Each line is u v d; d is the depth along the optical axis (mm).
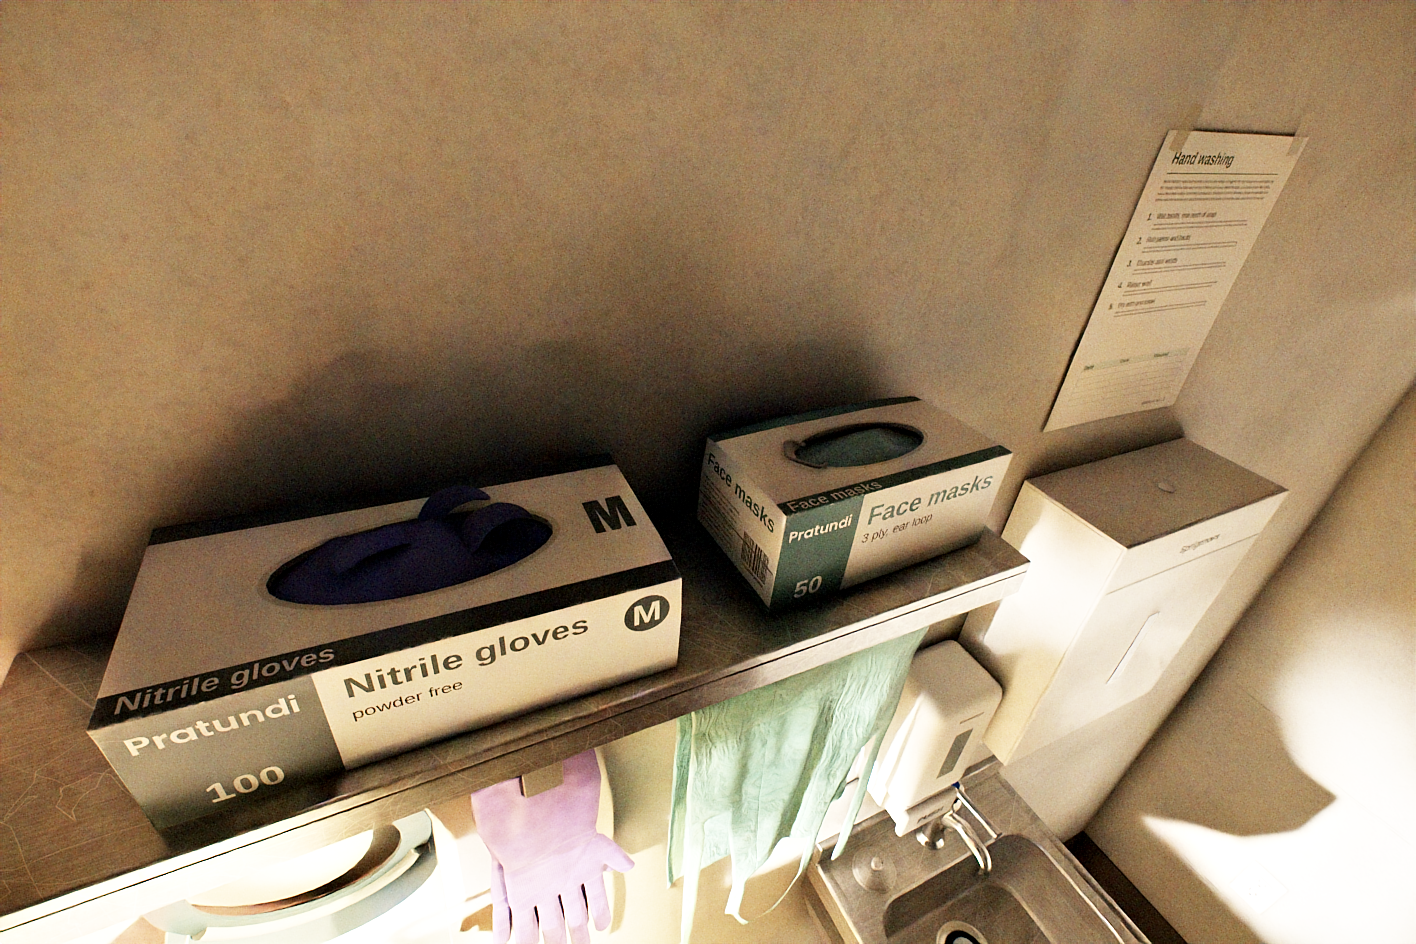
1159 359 702
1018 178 484
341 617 294
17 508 313
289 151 288
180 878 279
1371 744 1266
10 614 336
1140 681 880
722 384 462
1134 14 451
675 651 366
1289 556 1331
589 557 341
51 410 299
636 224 374
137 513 338
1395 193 746
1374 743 1262
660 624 348
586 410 424
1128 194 545
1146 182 548
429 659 292
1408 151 710
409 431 379
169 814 276
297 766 292
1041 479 714
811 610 420
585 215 359
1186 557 704
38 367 289
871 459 434
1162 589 724
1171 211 579
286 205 298
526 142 327
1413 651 1187
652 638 351
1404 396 1136
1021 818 1112
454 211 329
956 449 449
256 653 274
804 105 381
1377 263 819
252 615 291
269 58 269
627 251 380
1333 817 1344
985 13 402
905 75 400
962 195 469
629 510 377
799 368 486
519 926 647
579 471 406
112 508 331
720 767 563
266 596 301
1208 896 1607
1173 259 618
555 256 363
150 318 297
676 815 638
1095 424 720
